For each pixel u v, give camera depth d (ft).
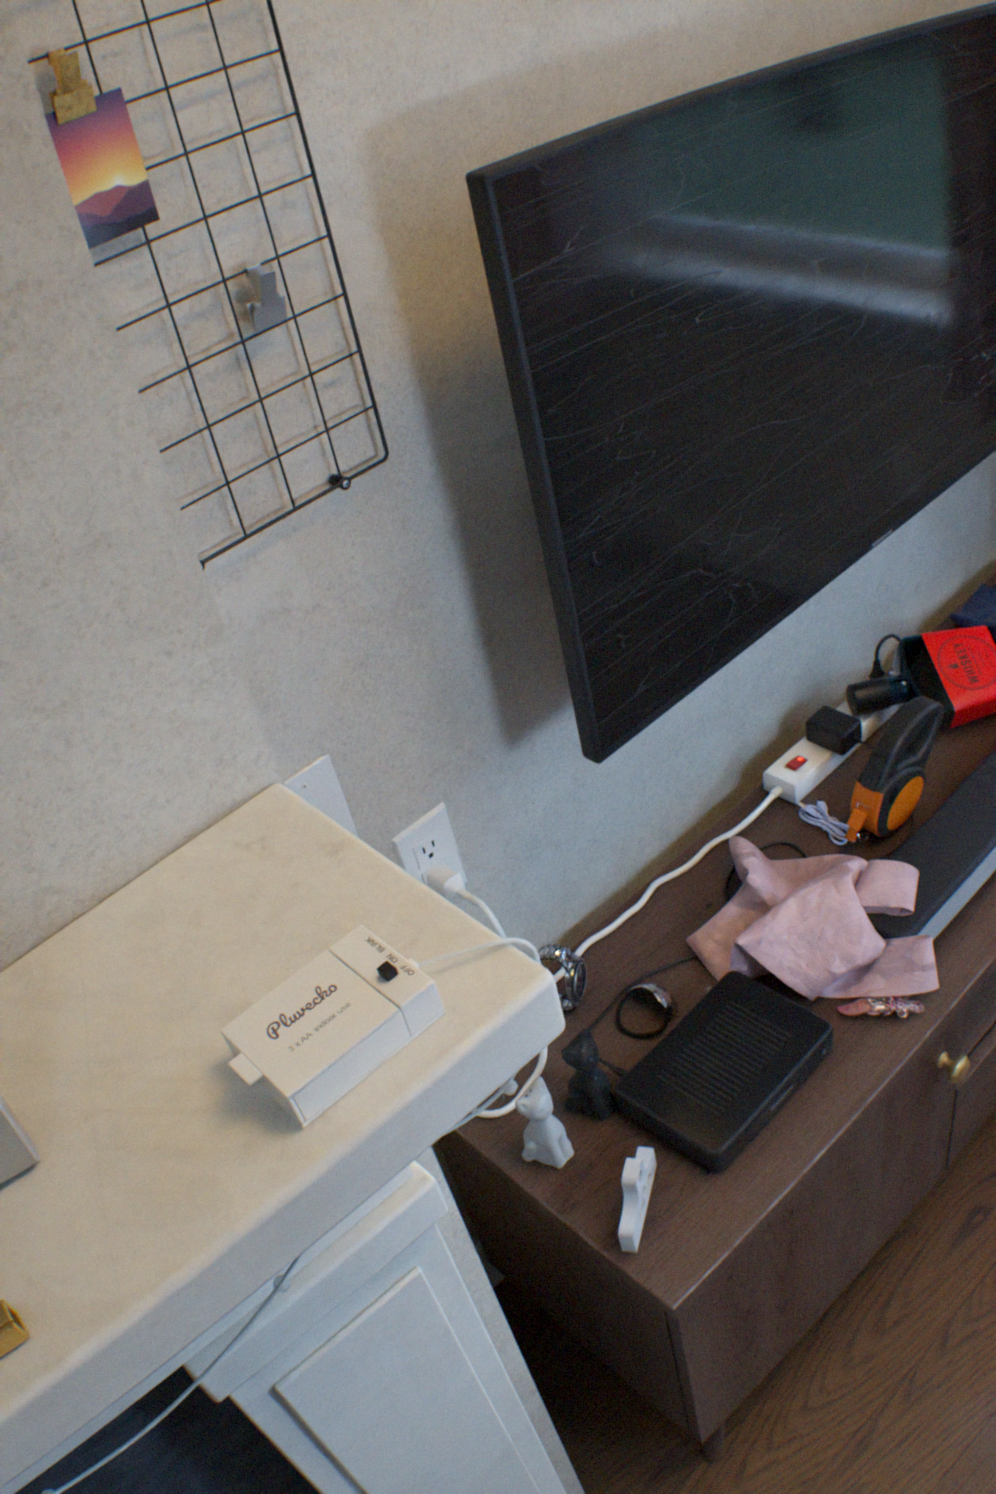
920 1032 4.104
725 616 4.083
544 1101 3.822
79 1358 1.335
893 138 3.803
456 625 3.953
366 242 3.216
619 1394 5.020
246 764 2.095
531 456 3.292
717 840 5.013
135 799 1.967
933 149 3.976
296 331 3.179
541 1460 3.431
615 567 3.625
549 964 4.960
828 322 3.905
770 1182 3.782
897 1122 4.351
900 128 3.810
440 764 4.130
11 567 1.685
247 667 3.468
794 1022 4.107
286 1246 1.509
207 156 2.822
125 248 2.778
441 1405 2.846
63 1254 1.451
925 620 6.114
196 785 2.039
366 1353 2.536
